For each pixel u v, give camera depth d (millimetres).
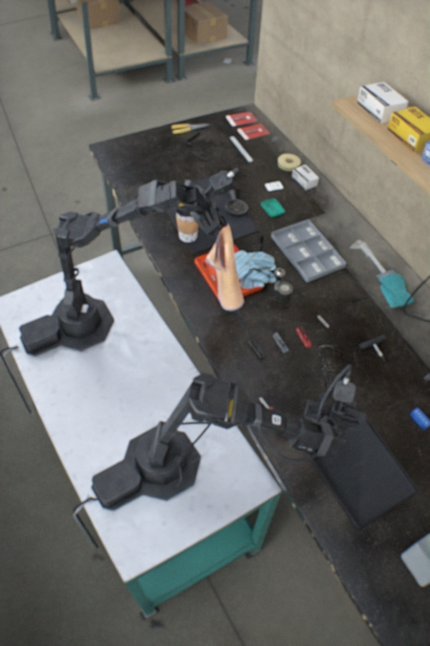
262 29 2299
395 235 1963
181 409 1181
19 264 2894
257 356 1657
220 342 1683
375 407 1558
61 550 1948
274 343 1691
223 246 1567
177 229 1993
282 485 1407
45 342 1677
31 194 3269
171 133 2388
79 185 3342
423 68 1568
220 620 1817
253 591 1895
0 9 5111
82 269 1921
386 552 1280
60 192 3292
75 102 3964
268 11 2208
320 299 1815
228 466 1479
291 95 2277
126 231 3099
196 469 1459
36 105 3924
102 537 1325
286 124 2392
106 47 4116
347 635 1792
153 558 1299
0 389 2393
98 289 1866
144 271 2909
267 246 1963
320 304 1801
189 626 1797
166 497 1401
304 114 2238
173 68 4354
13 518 2012
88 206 3220
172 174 2201
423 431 1511
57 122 3784
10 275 2840
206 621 1812
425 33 1510
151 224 2006
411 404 1568
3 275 2837
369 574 1242
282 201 2127
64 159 3507
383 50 1694
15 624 1744
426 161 1477
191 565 1755
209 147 2333
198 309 1762
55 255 2951
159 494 1405
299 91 2212
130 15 4535
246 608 1851
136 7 4655
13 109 3882
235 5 5289
